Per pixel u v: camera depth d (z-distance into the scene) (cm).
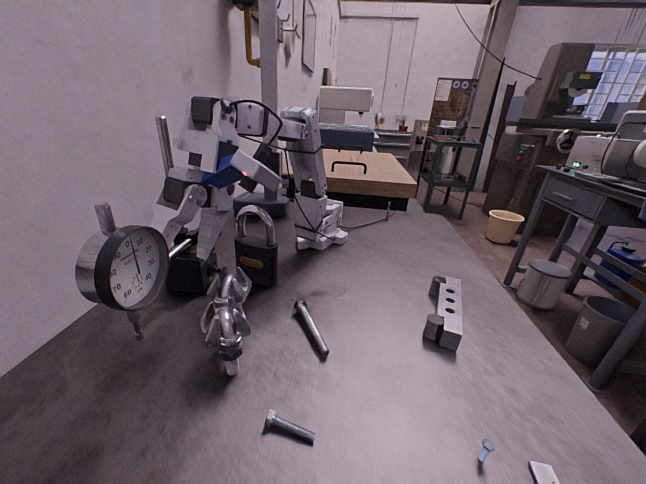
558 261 243.2
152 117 44.9
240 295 32.0
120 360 29.7
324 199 48.8
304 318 35.5
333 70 378.5
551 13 368.2
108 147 37.3
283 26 115.2
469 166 425.5
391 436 24.2
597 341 134.0
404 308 40.1
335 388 28.1
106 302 17.0
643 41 369.1
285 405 26.2
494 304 42.1
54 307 32.2
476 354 33.0
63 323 33.4
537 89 297.4
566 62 272.4
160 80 46.0
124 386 27.1
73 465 21.1
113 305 17.2
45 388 26.5
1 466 20.8
